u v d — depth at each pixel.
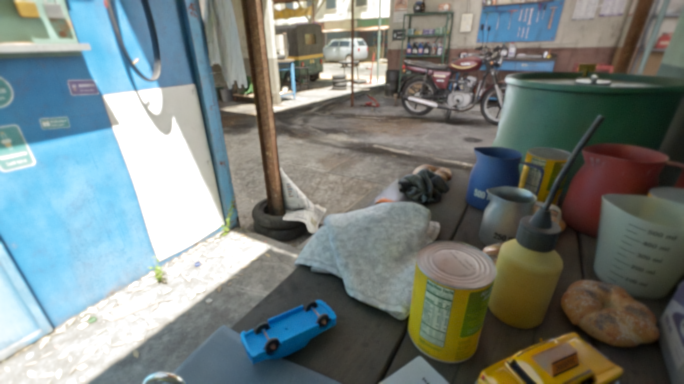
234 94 6.762
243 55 6.608
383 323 0.373
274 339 0.313
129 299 1.556
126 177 1.521
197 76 1.704
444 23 6.311
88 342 1.332
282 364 0.324
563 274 0.444
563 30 5.417
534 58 5.327
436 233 0.527
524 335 0.354
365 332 0.362
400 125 4.731
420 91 4.876
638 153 0.526
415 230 0.471
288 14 10.671
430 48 6.507
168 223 1.761
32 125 1.193
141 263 1.681
